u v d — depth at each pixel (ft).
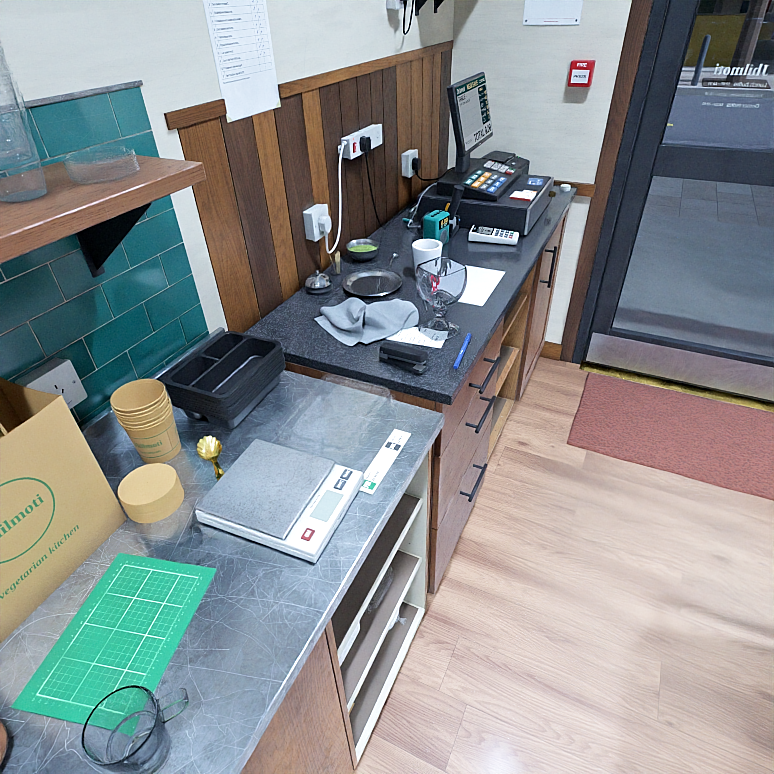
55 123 2.777
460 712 4.855
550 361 9.294
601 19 6.396
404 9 5.504
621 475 7.117
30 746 2.129
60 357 3.126
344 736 3.718
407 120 6.533
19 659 2.410
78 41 2.787
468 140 5.997
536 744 4.635
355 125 5.465
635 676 5.064
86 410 3.378
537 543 6.292
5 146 2.591
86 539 2.797
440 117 7.459
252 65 3.955
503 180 6.381
